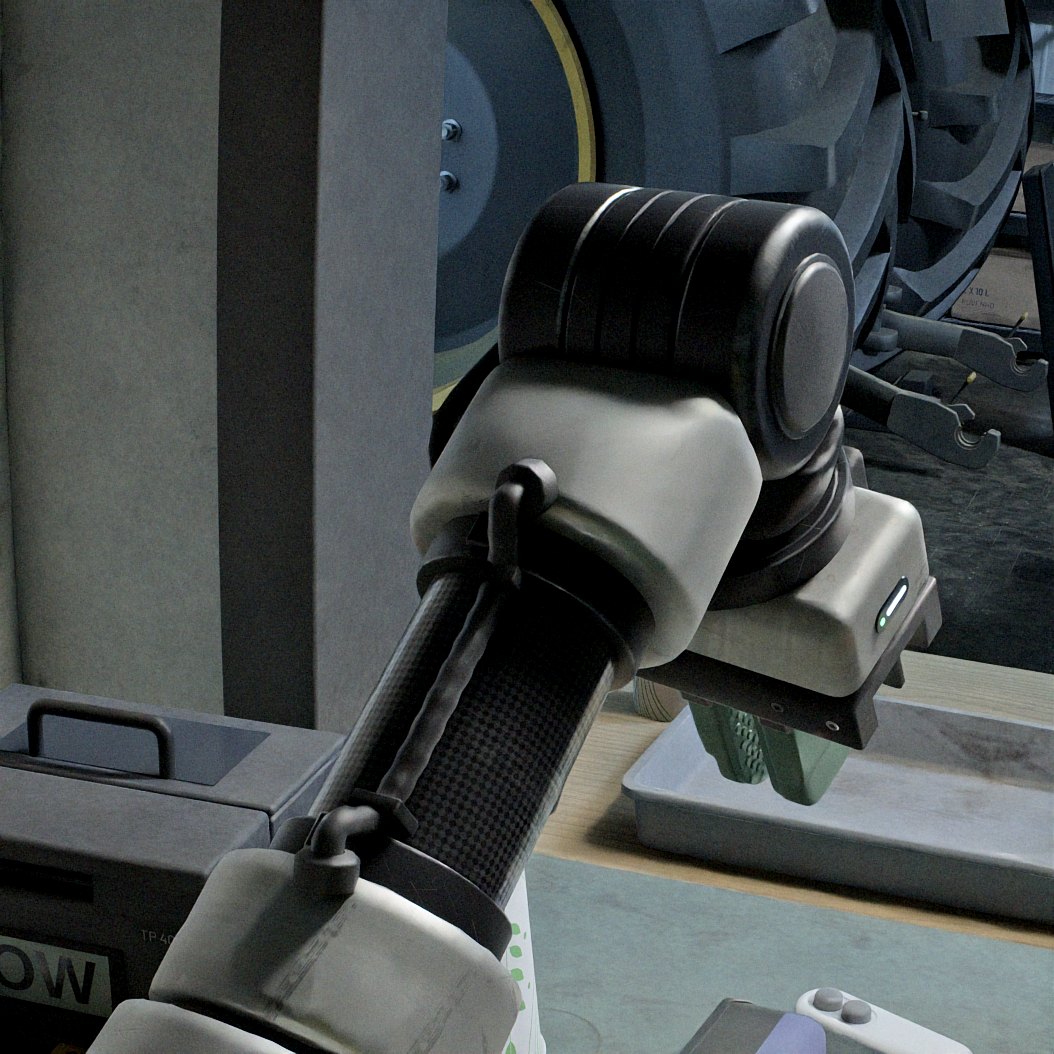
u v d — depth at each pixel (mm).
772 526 497
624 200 458
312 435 1095
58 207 1079
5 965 827
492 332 3864
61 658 1201
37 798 837
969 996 1057
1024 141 5661
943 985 1066
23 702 932
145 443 1126
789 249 442
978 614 4620
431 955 376
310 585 1133
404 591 1265
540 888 1129
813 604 507
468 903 392
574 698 420
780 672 529
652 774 1207
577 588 417
